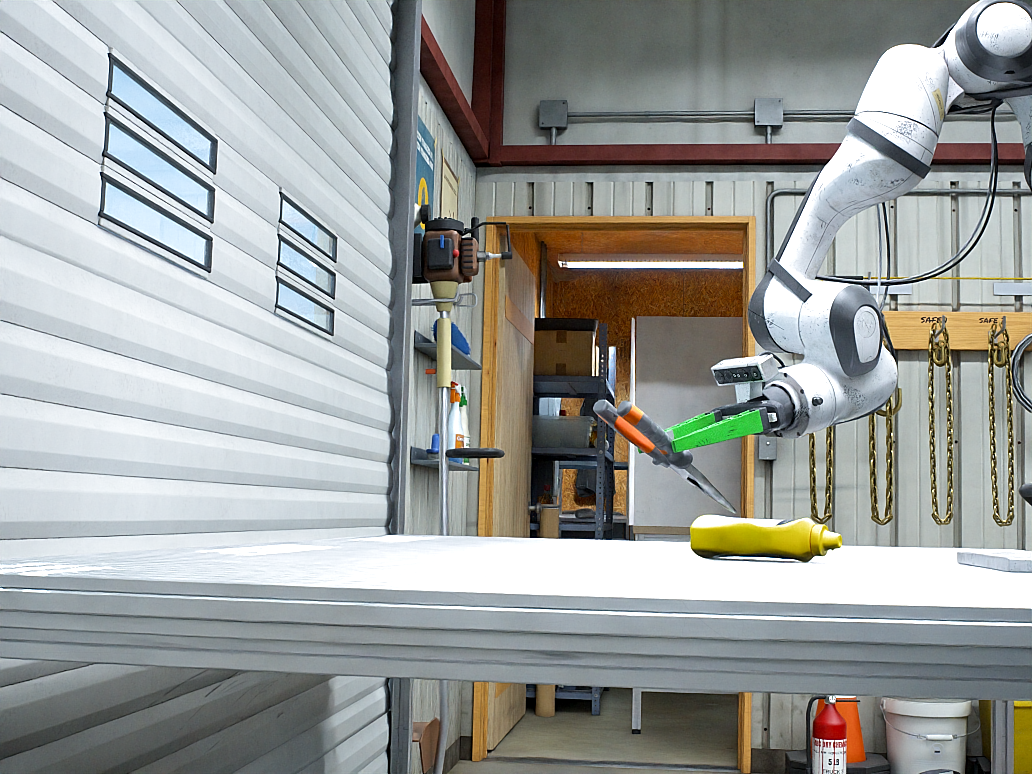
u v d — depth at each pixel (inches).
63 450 62.25
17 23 57.98
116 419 68.72
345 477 115.64
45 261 60.73
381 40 132.48
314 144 108.25
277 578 40.72
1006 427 188.95
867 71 196.90
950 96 65.23
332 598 37.84
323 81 109.92
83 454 64.39
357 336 121.04
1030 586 46.07
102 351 67.00
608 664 37.20
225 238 86.11
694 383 224.45
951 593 40.69
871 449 183.81
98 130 66.43
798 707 188.64
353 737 117.07
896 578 50.37
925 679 35.72
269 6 95.76
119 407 68.85
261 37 93.89
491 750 202.22
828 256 195.00
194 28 80.59
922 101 64.08
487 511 196.98
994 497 181.23
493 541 96.29
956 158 191.21
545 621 36.83
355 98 120.66
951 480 182.14
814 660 36.19
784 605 36.17
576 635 37.07
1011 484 181.52
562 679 37.00
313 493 106.27
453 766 188.49
